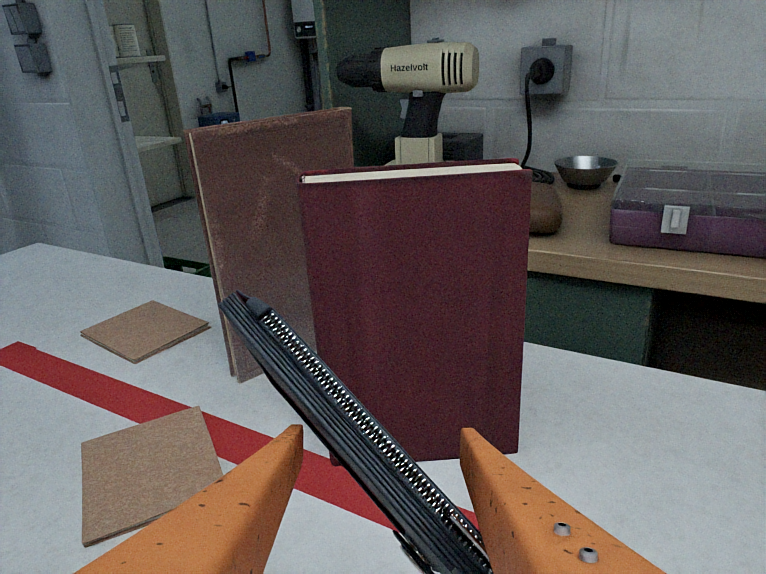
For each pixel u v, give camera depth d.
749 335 0.893
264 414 0.508
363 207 0.357
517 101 1.047
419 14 1.070
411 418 0.424
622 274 0.660
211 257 0.517
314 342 0.599
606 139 0.999
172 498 0.411
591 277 0.679
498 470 0.124
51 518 0.409
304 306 0.577
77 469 0.455
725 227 0.638
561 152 1.044
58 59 1.598
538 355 0.574
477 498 0.132
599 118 0.991
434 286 0.381
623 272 0.659
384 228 0.363
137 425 0.492
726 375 0.798
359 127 0.979
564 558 0.084
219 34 4.532
